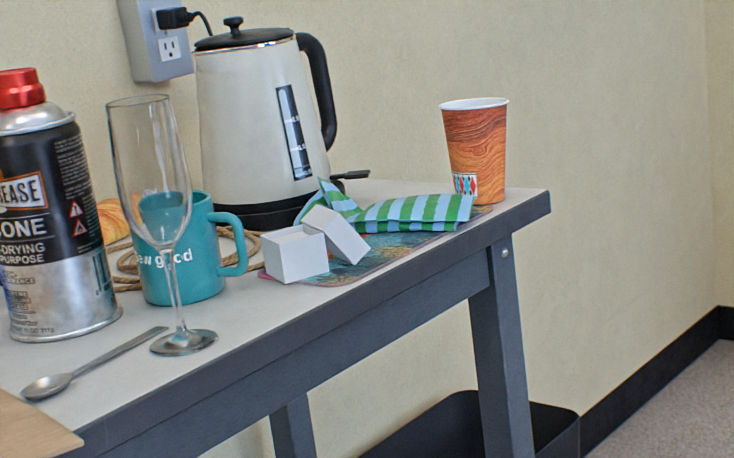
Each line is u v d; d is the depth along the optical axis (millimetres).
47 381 914
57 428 821
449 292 1251
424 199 1230
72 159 1003
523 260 2268
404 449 1934
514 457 1372
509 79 2175
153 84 1509
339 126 1804
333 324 1038
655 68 2646
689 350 2916
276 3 1674
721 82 2847
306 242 1089
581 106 2397
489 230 1226
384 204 1233
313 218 1123
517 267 2253
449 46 2016
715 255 2999
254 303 1051
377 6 1853
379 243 1181
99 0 1434
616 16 2480
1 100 985
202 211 1061
